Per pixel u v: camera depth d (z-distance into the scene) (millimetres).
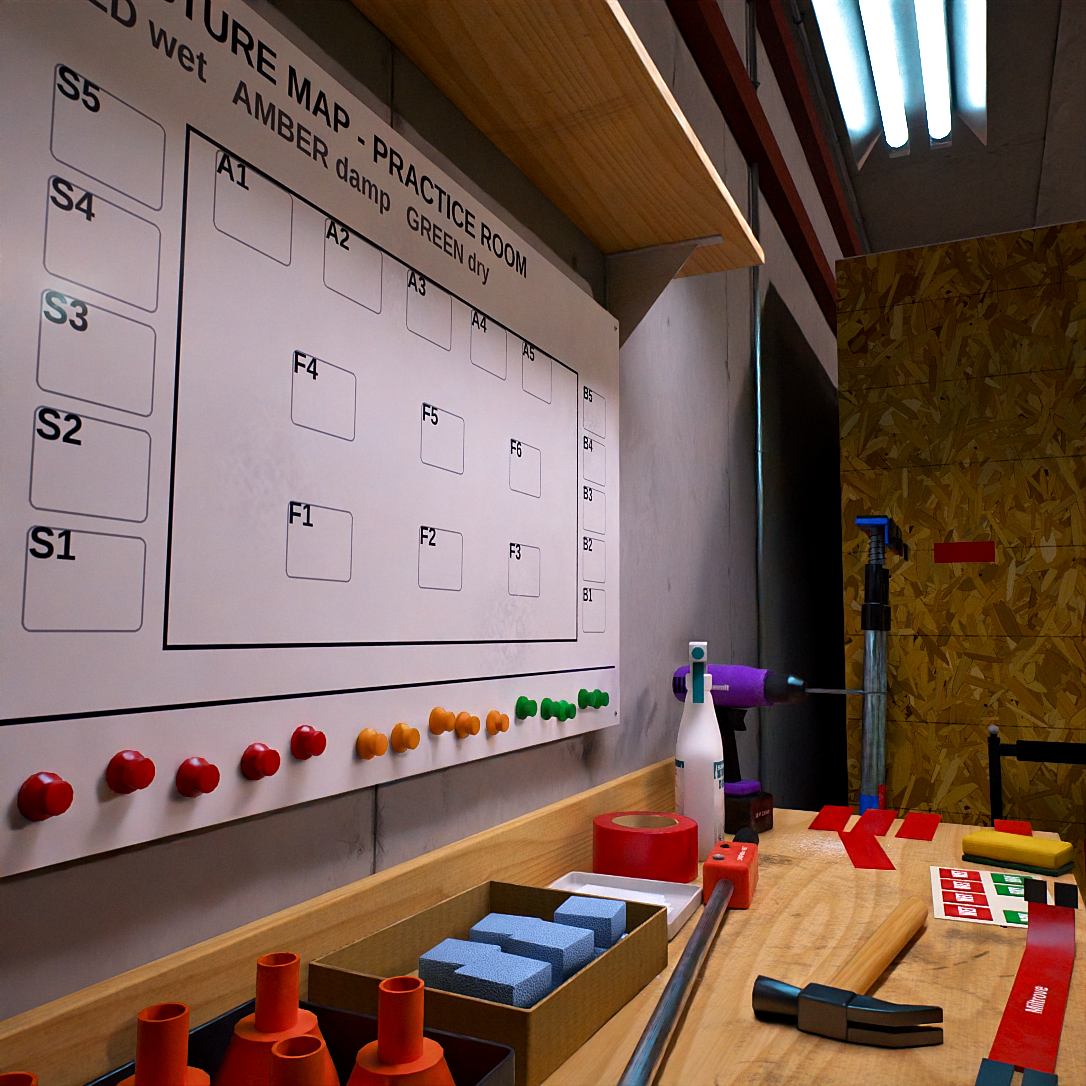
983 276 2191
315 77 708
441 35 831
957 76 1474
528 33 828
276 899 671
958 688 2136
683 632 1596
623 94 921
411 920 758
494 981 609
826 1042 641
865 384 2286
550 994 596
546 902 840
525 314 1025
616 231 1237
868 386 2282
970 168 3503
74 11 518
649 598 1440
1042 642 2071
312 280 696
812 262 2782
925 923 905
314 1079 425
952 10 1323
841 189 3676
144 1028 460
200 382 592
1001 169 3510
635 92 917
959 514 2168
